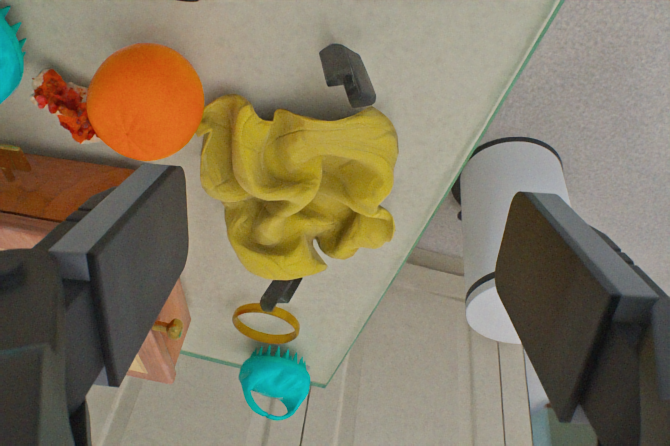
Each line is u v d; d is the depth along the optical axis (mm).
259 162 306
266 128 290
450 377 1287
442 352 1328
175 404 1108
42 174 339
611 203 1314
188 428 1082
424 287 1450
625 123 1120
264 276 345
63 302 55
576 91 1081
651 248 1421
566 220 78
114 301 66
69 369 58
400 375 1263
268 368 516
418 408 1217
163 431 1067
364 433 1153
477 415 1233
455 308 1428
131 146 252
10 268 51
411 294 1431
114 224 68
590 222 1381
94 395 1082
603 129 1143
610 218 1357
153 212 79
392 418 1188
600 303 60
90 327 63
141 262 75
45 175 338
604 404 60
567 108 1118
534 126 1171
